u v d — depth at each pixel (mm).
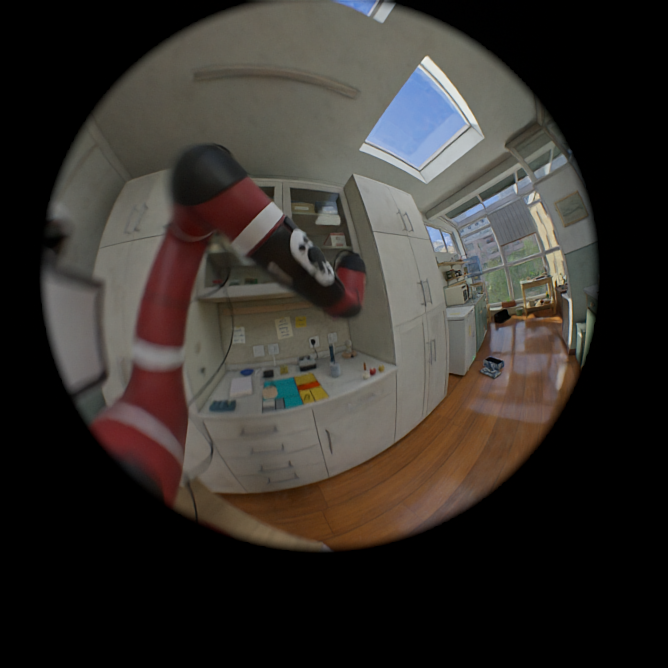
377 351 869
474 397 603
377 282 876
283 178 1400
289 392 597
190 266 216
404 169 1384
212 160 110
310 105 656
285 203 929
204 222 157
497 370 675
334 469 387
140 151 398
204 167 107
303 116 746
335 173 1440
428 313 896
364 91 532
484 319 1613
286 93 531
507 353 771
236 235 162
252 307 1014
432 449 368
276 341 1023
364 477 335
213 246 773
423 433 556
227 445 305
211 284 823
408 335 790
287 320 1093
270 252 181
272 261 190
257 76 354
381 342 837
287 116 725
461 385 865
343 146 1081
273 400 521
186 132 536
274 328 1045
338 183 1610
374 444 507
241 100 495
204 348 601
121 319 278
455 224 2943
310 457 396
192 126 518
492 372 704
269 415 419
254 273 1091
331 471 376
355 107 679
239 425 373
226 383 642
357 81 456
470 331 1133
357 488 256
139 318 118
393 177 1507
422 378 751
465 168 1102
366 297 992
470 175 1192
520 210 1178
